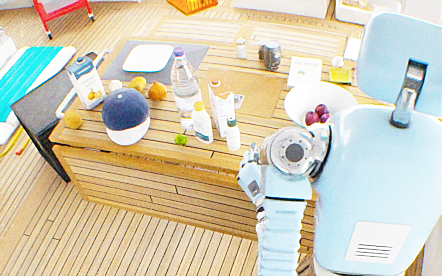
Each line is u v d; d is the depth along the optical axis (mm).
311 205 1306
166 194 1551
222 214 1547
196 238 2092
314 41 2038
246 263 2002
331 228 794
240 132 1395
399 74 537
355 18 2733
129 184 1572
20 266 2145
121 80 1593
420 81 546
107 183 1621
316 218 865
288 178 734
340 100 1333
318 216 832
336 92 1330
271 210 759
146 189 1565
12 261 2166
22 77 2764
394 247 795
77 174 1632
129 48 1691
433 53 515
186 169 1387
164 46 1641
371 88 598
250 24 2159
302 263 1233
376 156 632
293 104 1343
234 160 1344
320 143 705
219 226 1638
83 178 1646
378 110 668
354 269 898
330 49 1997
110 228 2179
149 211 1721
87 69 1398
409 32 524
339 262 881
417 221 719
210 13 2985
